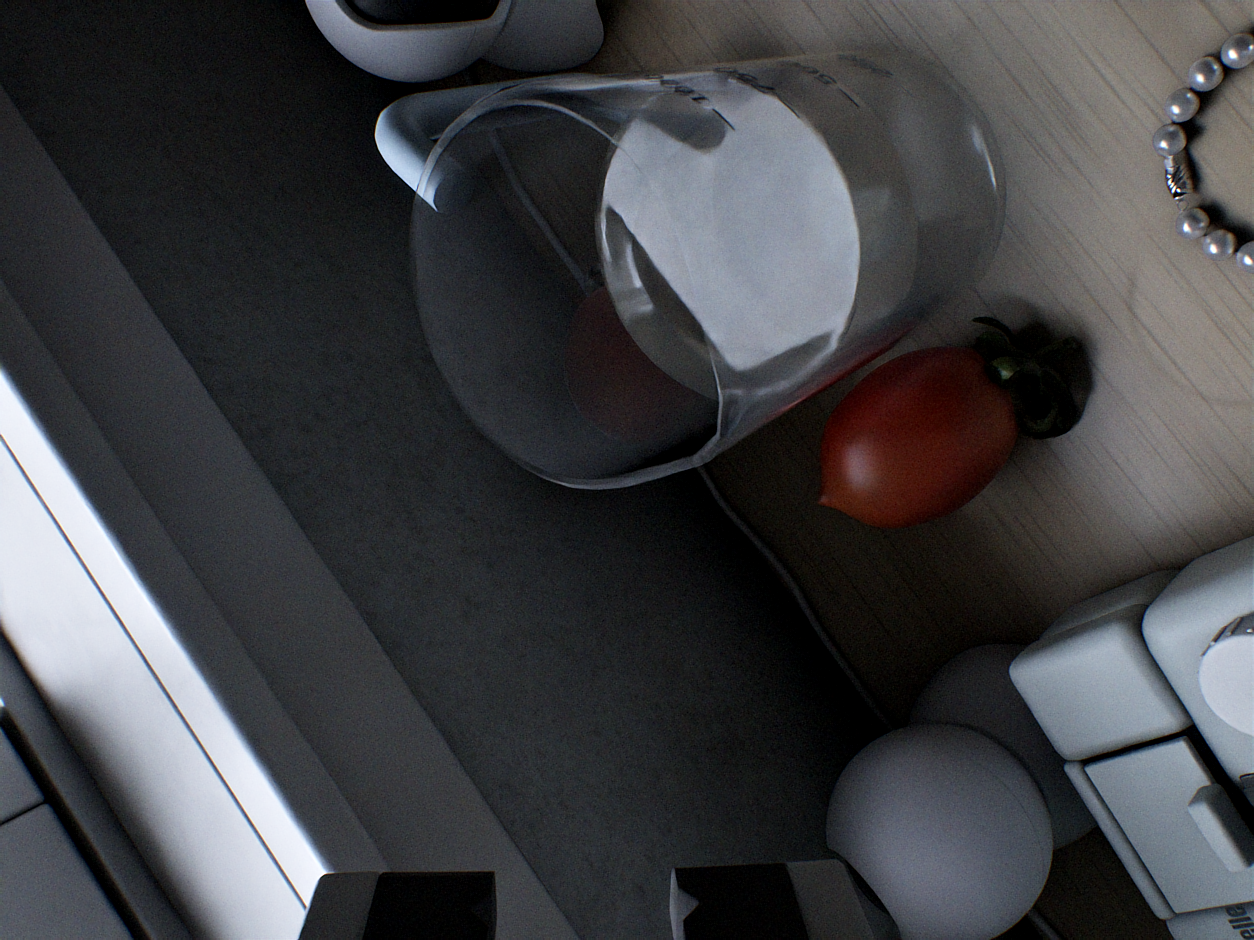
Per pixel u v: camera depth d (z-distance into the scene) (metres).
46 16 0.495
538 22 0.460
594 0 0.465
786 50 0.435
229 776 0.375
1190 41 0.352
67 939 0.430
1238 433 0.381
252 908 0.401
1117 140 0.374
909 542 0.476
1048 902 0.494
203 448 0.421
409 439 0.485
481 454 0.501
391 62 0.431
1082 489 0.422
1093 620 0.389
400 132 0.349
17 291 0.414
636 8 0.470
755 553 0.556
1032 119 0.389
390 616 0.441
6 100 0.450
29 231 0.427
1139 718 0.374
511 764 0.437
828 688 0.538
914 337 0.443
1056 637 0.396
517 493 0.500
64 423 0.379
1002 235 0.408
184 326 0.456
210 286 0.471
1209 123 0.356
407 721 0.410
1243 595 0.342
